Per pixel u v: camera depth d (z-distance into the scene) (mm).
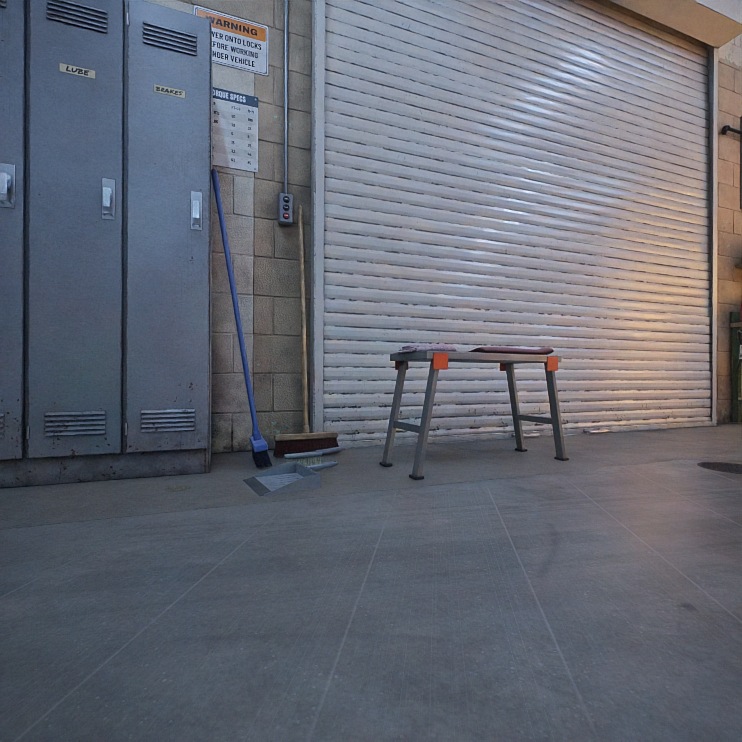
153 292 1590
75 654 596
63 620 677
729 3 3057
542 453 2136
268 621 677
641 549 964
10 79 1433
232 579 815
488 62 2632
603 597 755
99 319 1527
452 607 721
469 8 2592
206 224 1656
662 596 760
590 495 1395
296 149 2233
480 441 2510
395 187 2390
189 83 1633
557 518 1170
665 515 1199
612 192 2989
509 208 2675
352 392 2273
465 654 600
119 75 1549
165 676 553
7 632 645
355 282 2292
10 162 1434
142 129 1576
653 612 708
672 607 724
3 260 1427
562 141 2838
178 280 1620
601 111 2976
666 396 3154
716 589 785
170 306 1611
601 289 2942
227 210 2110
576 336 2853
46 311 1470
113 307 1543
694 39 3374
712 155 3378
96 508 1237
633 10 3001
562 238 2829
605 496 1384
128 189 1560
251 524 1112
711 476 1666
